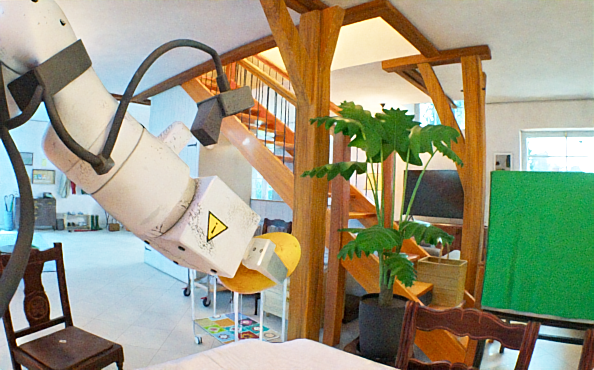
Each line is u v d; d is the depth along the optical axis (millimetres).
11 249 3123
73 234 7033
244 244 294
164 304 3429
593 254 1083
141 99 5266
